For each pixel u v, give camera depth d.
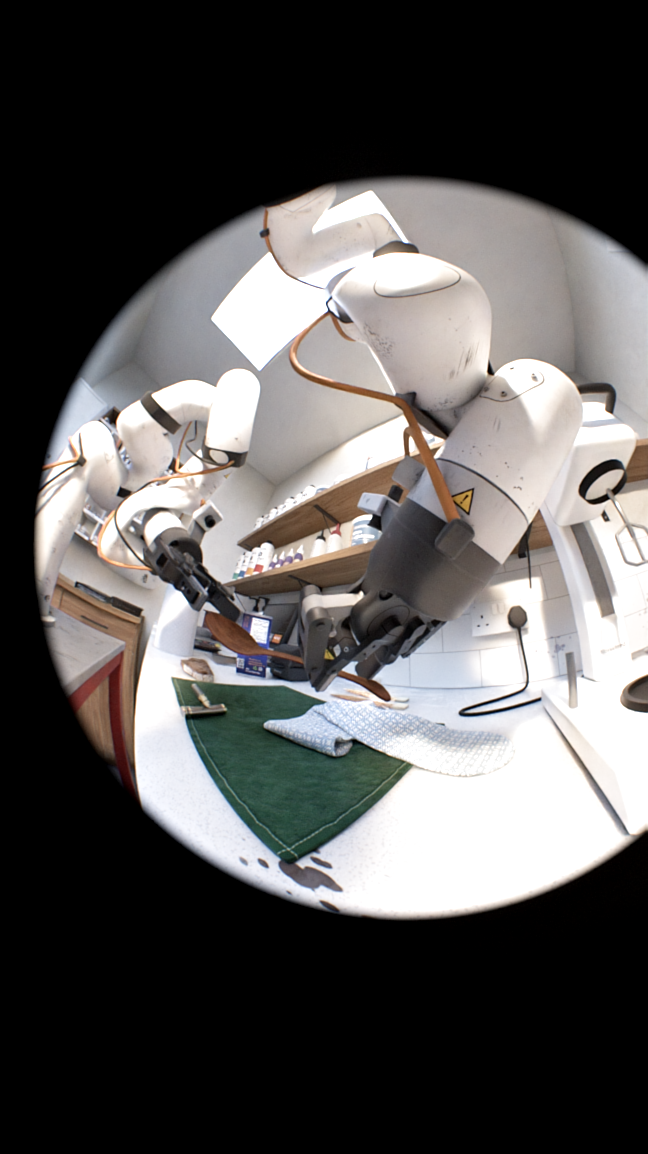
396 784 0.085
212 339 0.454
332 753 0.113
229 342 0.534
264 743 0.104
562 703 0.132
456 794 0.069
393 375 0.092
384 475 0.675
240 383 0.196
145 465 0.145
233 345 0.565
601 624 0.173
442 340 0.059
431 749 0.136
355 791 0.071
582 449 0.129
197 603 0.117
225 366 0.667
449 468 0.093
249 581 0.771
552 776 0.059
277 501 1.541
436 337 0.058
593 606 0.188
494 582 0.512
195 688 0.131
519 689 0.319
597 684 0.140
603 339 0.357
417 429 0.099
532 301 0.436
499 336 0.697
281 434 1.290
